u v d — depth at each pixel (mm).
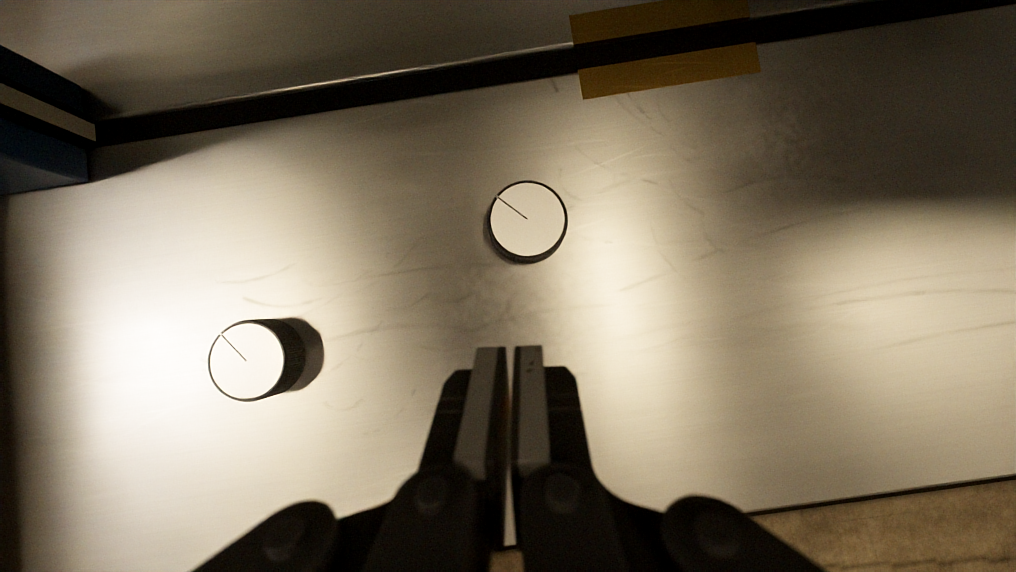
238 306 267
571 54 276
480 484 64
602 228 264
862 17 273
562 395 83
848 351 255
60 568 258
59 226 273
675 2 272
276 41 278
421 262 265
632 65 270
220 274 268
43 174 254
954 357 253
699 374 256
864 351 254
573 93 270
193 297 268
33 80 249
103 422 264
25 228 274
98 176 275
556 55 277
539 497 56
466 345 261
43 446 264
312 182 271
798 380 254
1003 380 251
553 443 71
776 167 264
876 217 260
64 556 259
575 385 86
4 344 269
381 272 266
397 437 258
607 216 264
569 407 80
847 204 261
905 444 250
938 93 264
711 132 266
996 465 248
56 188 275
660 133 267
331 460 258
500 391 79
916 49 266
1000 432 249
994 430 249
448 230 266
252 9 280
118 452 262
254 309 266
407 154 270
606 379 257
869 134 263
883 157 262
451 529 52
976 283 255
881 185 261
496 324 261
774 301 258
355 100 278
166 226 271
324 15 279
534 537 51
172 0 282
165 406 263
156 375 265
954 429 250
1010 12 266
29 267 272
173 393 264
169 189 273
